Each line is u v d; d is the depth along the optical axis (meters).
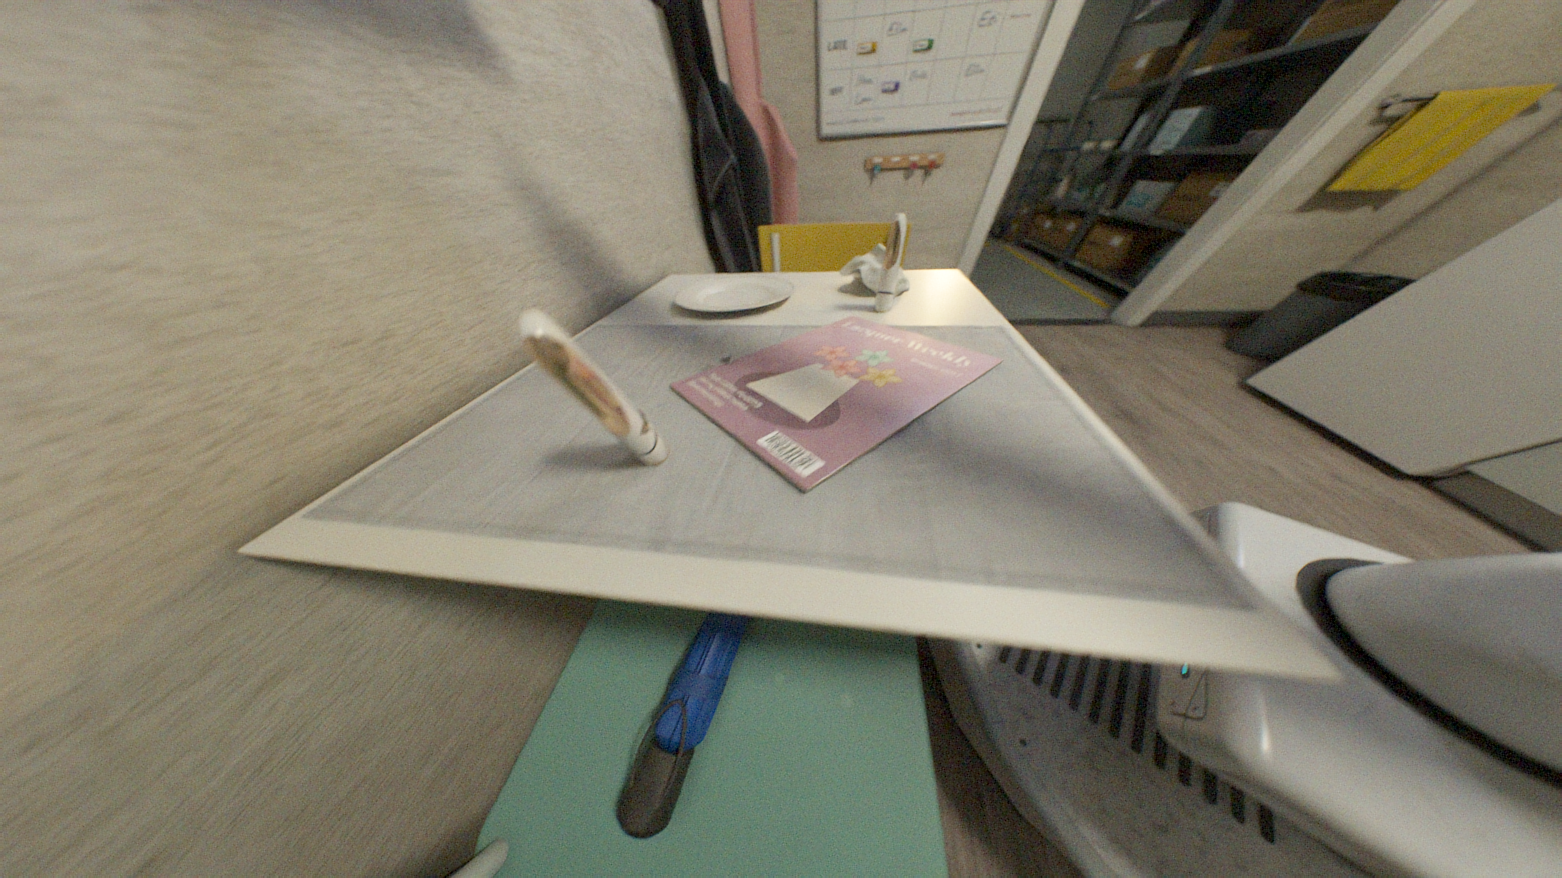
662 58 0.622
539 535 0.199
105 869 0.175
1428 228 1.202
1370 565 0.258
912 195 1.336
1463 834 0.170
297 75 0.219
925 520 0.194
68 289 0.158
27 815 0.157
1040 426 0.255
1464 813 0.175
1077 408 0.270
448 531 0.205
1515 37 0.878
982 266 2.792
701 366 0.355
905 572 0.171
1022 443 0.241
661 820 0.240
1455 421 0.816
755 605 0.162
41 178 0.152
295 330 0.225
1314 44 1.219
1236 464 0.979
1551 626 0.180
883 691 0.315
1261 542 0.296
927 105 1.099
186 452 0.190
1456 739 0.196
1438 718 0.202
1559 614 0.182
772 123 1.032
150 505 0.181
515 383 0.349
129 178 0.170
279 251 0.217
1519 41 0.883
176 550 0.189
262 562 0.218
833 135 1.189
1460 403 0.811
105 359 0.167
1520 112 0.952
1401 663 0.213
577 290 0.459
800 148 1.242
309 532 0.211
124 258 0.170
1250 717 0.209
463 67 0.311
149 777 0.185
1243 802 0.349
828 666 0.333
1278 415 1.140
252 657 0.216
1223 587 0.157
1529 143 1.032
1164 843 0.332
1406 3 0.895
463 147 0.315
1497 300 0.773
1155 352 1.519
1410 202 1.194
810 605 0.161
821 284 0.578
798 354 0.357
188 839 0.198
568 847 0.251
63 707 0.163
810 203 1.400
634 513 0.209
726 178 0.796
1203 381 1.320
